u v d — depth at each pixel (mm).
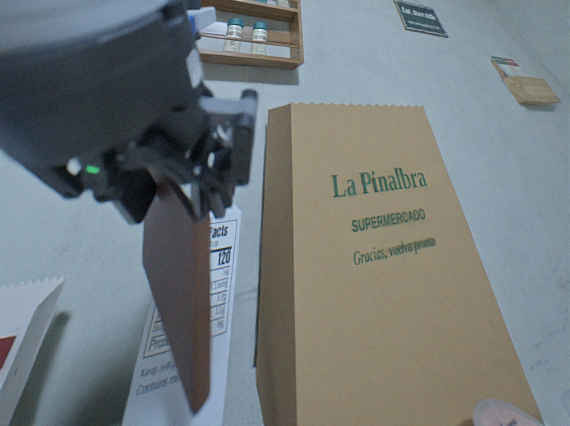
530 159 702
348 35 722
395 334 208
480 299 247
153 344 195
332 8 773
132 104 70
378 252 240
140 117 73
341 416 171
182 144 101
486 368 214
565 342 434
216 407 189
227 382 253
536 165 696
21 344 184
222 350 206
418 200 287
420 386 194
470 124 692
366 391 182
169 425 177
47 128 58
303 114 303
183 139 100
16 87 52
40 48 55
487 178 595
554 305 467
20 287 220
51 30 56
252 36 536
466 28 1073
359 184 275
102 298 271
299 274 210
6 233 272
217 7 568
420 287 234
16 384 185
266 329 250
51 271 269
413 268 242
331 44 669
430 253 257
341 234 238
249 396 240
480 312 240
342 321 201
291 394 178
